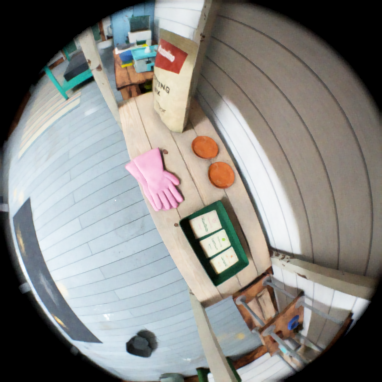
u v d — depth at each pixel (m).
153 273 0.598
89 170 0.585
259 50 0.168
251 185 0.560
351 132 0.105
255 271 0.466
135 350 0.406
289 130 0.266
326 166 0.204
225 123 0.523
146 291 0.569
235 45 0.206
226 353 0.563
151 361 0.411
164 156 0.447
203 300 0.403
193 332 0.569
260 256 0.479
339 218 0.196
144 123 0.447
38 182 0.445
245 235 0.475
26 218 0.359
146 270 0.593
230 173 0.487
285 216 0.417
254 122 0.372
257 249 0.480
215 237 0.441
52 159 0.503
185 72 0.204
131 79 0.440
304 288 0.362
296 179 0.316
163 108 0.349
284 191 0.384
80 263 0.491
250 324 0.565
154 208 0.411
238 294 0.597
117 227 0.592
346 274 0.141
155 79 0.285
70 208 0.524
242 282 0.447
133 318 0.507
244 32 0.142
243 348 0.601
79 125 0.584
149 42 0.474
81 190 0.559
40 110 0.424
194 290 0.403
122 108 0.432
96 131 0.617
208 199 0.462
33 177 0.425
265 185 0.470
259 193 0.526
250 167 0.513
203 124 0.502
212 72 0.386
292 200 0.360
